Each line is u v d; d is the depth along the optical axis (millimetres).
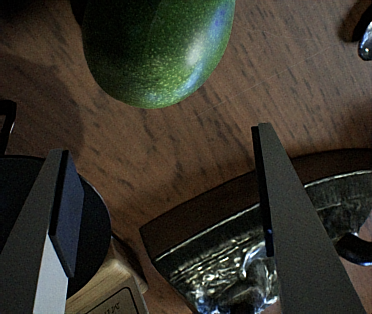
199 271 359
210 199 372
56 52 297
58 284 172
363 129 387
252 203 362
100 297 362
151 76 250
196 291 361
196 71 257
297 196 165
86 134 329
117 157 343
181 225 366
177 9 242
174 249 358
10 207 257
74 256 184
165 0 240
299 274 147
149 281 408
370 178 380
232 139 360
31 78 301
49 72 302
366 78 364
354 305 138
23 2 278
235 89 341
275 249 157
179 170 362
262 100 351
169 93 258
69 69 305
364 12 337
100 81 263
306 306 140
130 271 362
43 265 162
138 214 372
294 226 158
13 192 253
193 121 345
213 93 338
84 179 261
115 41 247
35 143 323
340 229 364
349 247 359
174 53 247
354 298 140
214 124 350
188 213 370
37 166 250
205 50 253
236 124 355
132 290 353
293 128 369
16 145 320
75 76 308
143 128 338
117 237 377
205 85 334
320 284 144
